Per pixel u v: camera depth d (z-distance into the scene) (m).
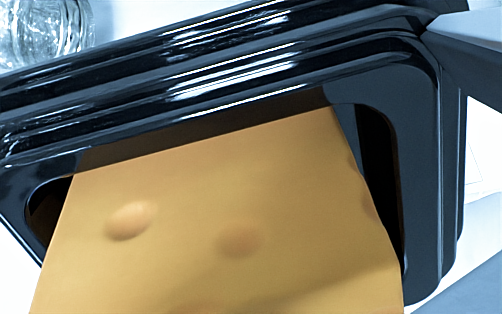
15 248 0.333
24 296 0.329
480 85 0.076
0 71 0.353
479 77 0.073
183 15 0.397
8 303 0.326
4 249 0.332
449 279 0.411
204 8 0.403
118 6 0.385
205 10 0.403
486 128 0.361
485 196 0.435
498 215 0.435
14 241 0.334
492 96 0.075
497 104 0.076
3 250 0.331
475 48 0.068
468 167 0.383
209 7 0.404
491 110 0.354
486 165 0.368
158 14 0.392
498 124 0.352
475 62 0.068
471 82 0.080
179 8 0.398
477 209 0.431
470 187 0.386
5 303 0.326
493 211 0.434
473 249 0.422
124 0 0.387
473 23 0.071
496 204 0.437
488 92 0.075
